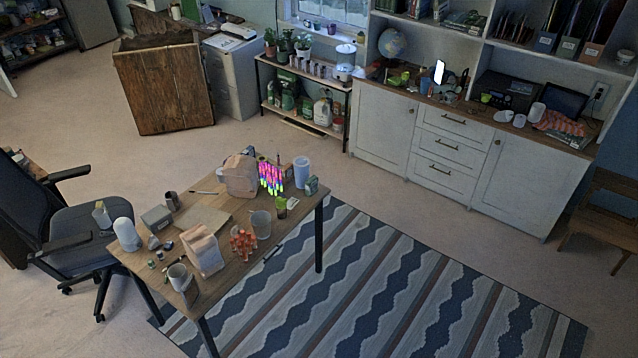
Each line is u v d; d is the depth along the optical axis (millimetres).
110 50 5153
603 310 2439
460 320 2397
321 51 3620
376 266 2686
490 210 2900
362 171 3394
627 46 2230
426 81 2746
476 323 2382
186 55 3370
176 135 3791
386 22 3027
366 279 2612
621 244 2493
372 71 3005
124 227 1762
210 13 3869
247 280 2614
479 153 2696
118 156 3569
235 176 2016
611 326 2363
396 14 2712
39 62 4929
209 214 2005
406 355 2248
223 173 2015
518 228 2914
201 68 3473
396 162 3209
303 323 2393
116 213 2428
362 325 2381
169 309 2467
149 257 1836
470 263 2702
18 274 2665
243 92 3779
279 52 3427
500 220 2972
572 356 2232
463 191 2963
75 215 2409
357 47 3345
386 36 2873
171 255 1843
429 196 3170
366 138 3263
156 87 3481
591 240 2835
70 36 5167
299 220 2005
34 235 2031
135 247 1842
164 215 1931
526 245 2808
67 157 3565
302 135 3773
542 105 2467
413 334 2337
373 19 2851
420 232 2903
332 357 2243
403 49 2911
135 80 3395
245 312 2448
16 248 2548
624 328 2353
